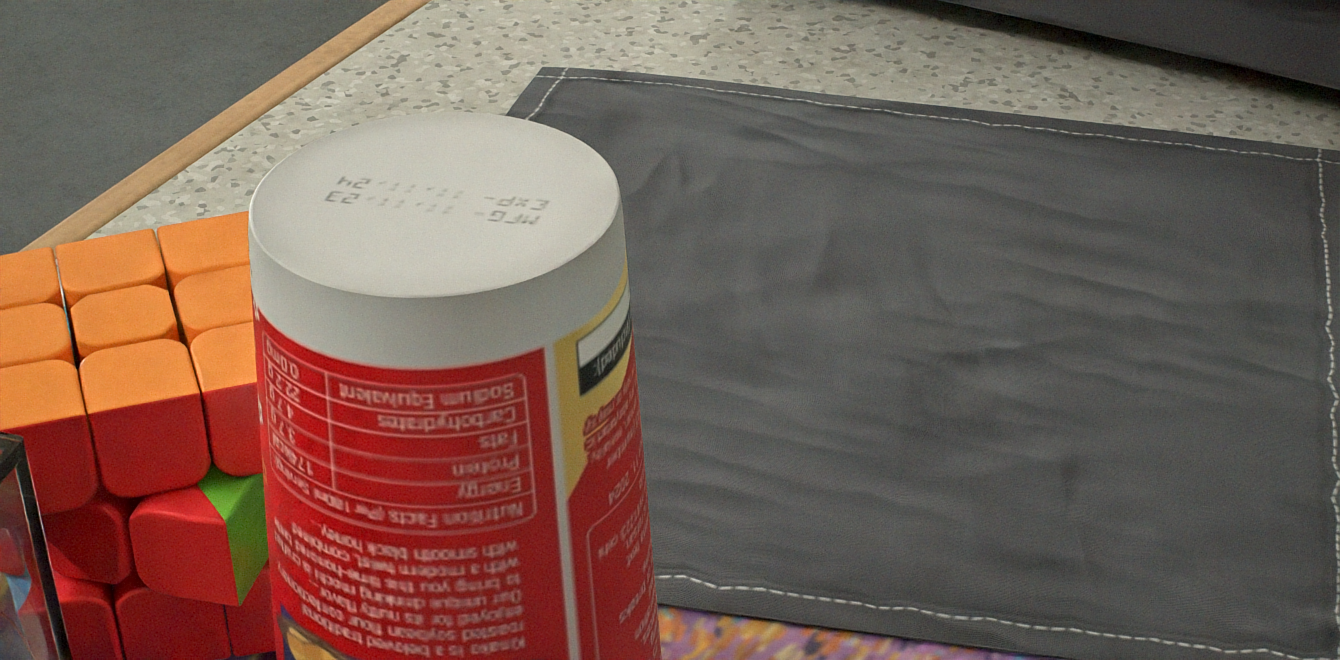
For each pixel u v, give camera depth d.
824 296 0.473
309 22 2.684
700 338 0.460
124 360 0.356
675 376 0.448
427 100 0.564
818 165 0.523
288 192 0.293
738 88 0.562
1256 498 0.410
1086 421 0.432
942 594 0.389
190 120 2.469
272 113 0.559
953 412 0.436
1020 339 0.458
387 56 0.586
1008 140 0.538
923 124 0.545
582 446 0.291
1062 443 0.426
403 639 0.298
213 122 0.556
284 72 0.579
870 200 0.508
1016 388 0.443
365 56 0.586
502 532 0.290
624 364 0.297
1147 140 0.538
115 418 0.346
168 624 0.370
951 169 0.520
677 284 0.478
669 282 0.479
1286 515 0.405
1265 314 0.464
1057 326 0.462
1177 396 0.439
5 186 2.348
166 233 0.391
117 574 0.362
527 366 0.280
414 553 0.290
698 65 0.578
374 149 0.303
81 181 2.353
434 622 0.296
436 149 0.302
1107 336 0.458
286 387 0.287
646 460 0.424
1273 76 0.571
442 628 0.296
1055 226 0.497
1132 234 0.493
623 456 0.301
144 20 2.703
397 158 0.300
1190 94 0.562
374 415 0.280
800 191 0.512
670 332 0.462
